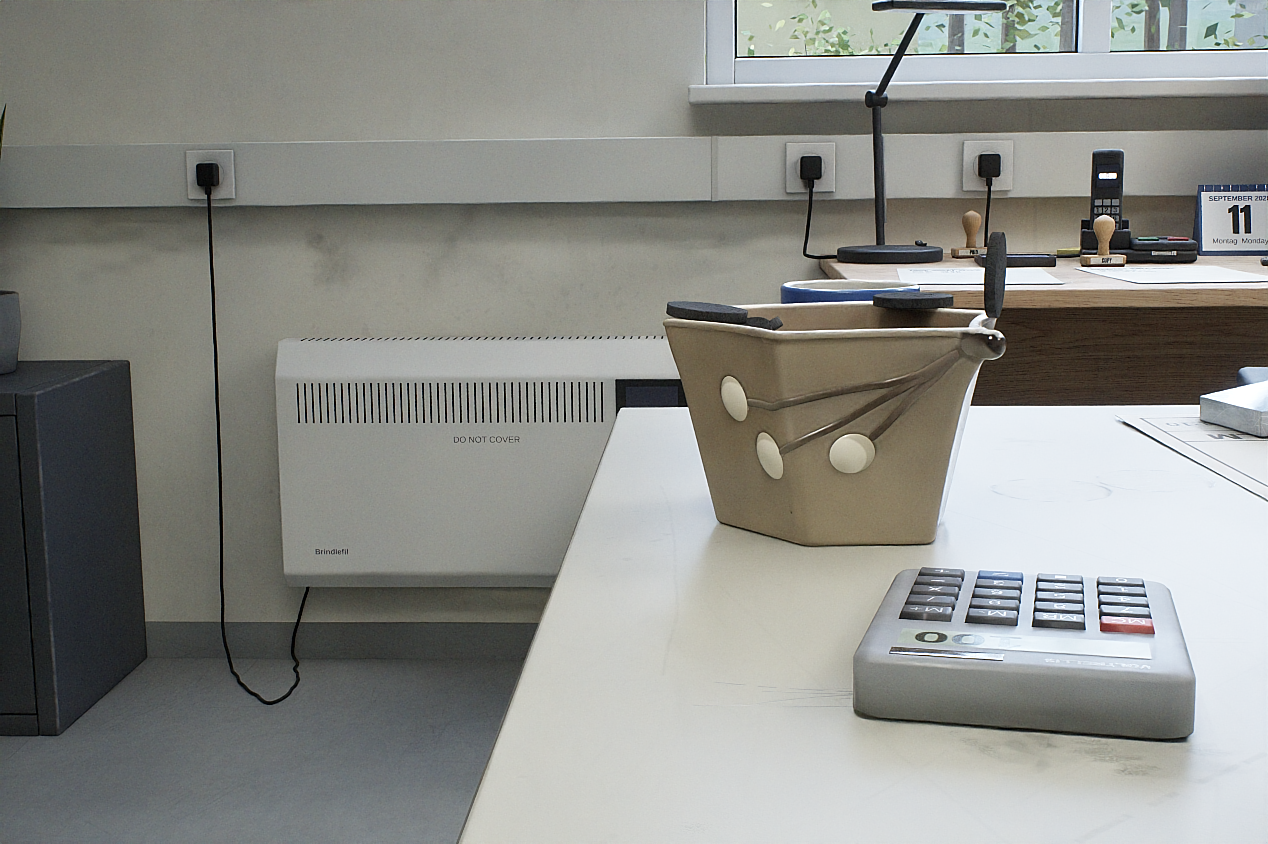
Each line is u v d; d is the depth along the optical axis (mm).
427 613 3019
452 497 2868
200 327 2958
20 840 2239
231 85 2887
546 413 2836
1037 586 587
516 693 529
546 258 2906
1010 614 542
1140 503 802
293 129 2894
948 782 449
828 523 716
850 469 707
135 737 2636
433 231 2909
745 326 711
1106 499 812
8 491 2585
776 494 724
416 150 2838
